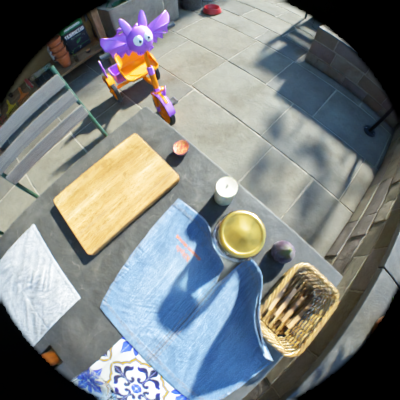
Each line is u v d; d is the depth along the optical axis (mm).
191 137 1436
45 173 1379
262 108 1507
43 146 652
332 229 1204
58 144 1455
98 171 505
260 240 335
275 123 1461
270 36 1821
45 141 649
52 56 1481
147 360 384
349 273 815
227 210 486
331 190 1285
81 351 391
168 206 492
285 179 1318
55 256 459
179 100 1551
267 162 1359
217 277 434
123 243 467
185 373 375
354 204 1250
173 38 1823
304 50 1753
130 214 468
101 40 832
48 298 426
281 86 1583
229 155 1382
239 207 487
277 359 381
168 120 1421
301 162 1354
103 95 1595
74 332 404
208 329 403
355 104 1527
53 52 1321
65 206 478
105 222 463
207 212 485
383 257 651
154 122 573
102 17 1479
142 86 1611
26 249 464
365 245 861
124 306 420
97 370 377
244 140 1416
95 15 1236
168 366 380
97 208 474
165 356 386
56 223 485
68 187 494
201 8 2030
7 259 455
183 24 1908
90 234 455
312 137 1418
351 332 551
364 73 1330
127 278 439
